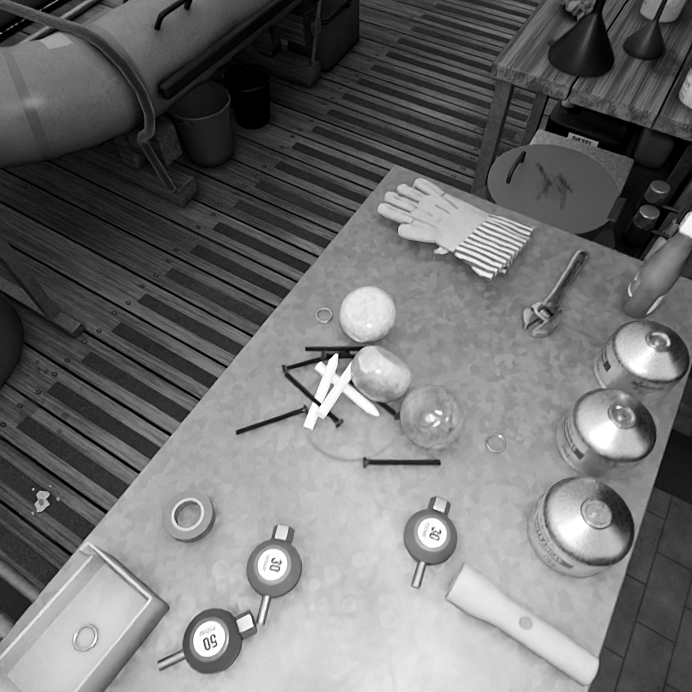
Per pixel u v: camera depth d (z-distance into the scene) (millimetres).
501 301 903
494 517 718
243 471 753
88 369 1880
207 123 2212
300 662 632
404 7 3123
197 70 1916
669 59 1353
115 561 651
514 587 673
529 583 675
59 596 637
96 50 1707
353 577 680
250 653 637
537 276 930
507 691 616
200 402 809
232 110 2634
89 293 2053
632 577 1571
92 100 1716
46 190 2353
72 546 1570
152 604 608
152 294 2049
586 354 848
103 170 2414
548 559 673
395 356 800
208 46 1960
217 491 739
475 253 915
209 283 2075
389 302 823
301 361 845
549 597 666
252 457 764
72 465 1696
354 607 662
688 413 1818
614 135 1990
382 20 3051
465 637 644
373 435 780
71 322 1941
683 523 1650
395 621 654
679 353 754
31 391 1836
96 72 1705
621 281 923
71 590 653
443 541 669
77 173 2405
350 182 2364
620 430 688
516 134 2524
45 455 1716
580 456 722
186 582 678
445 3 3145
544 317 868
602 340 861
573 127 2020
